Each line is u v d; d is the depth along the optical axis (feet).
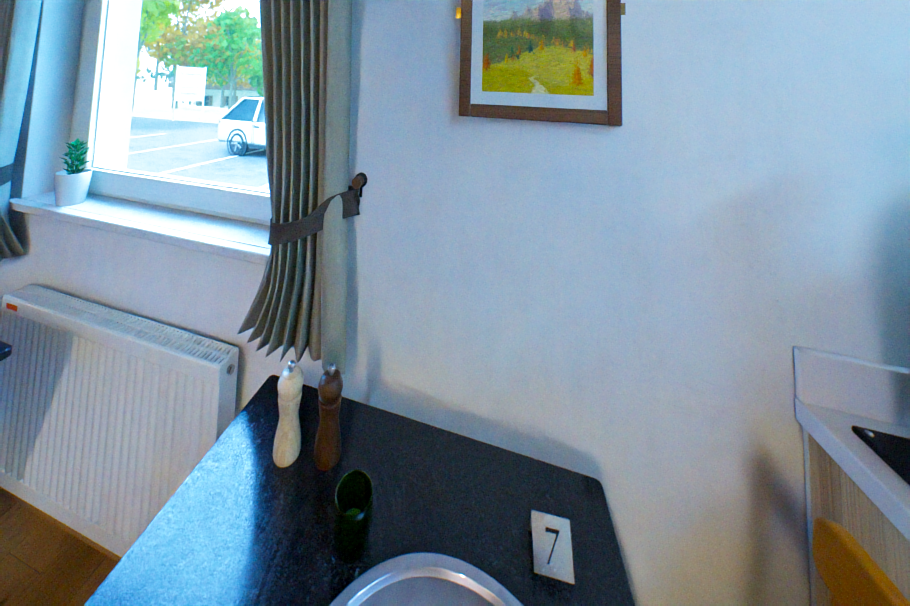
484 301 2.786
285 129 3.020
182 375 3.148
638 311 2.489
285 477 2.082
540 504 2.000
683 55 2.538
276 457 2.147
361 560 1.730
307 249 2.948
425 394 2.856
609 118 2.572
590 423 2.517
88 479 3.345
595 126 2.662
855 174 2.222
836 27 2.307
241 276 3.438
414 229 2.991
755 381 2.278
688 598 2.285
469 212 2.874
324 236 2.890
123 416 3.308
